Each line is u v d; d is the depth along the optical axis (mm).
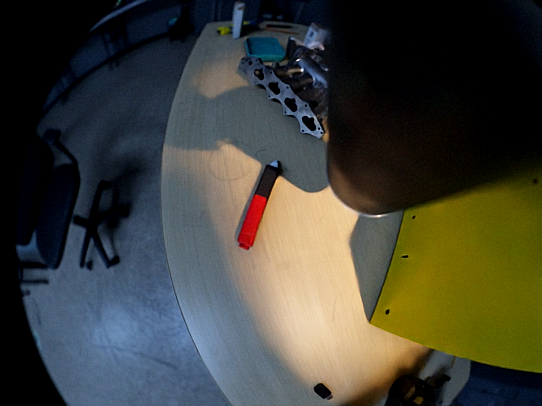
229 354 188
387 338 294
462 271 178
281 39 333
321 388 220
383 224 331
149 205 687
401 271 280
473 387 1257
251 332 209
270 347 214
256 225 217
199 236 203
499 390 856
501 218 149
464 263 180
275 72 223
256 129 260
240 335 202
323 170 298
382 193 85
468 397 1219
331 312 261
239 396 174
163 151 188
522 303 89
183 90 204
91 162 408
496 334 100
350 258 290
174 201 192
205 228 208
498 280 127
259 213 221
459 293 167
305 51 233
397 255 310
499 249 140
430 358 340
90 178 416
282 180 265
